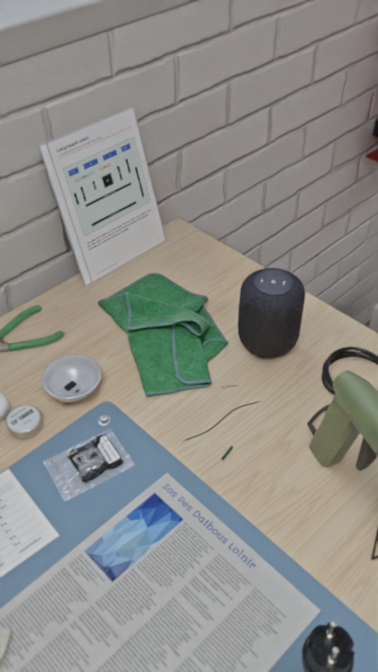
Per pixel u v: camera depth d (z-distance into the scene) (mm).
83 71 813
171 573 621
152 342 829
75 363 801
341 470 705
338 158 1382
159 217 988
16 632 583
